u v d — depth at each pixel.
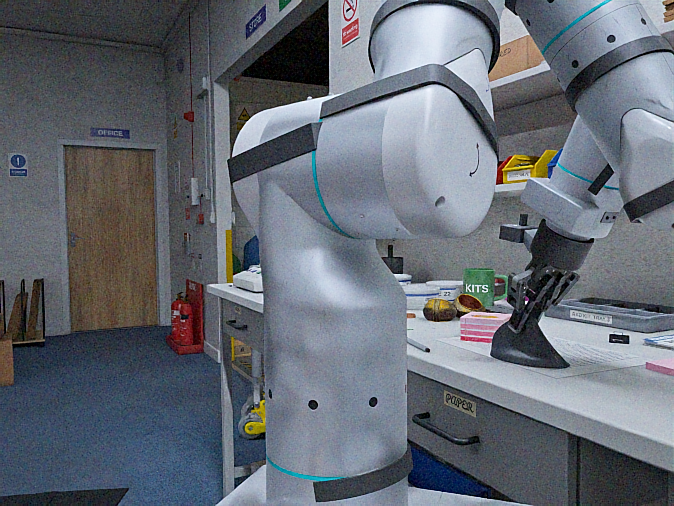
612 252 1.366
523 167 1.321
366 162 0.387
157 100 6.320
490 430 0.793
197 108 5.043
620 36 0.558
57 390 3.887
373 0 2.311
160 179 6.355
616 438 0.583
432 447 0.917
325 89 6.503
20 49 5.689
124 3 5.044
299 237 0.443
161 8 5.182
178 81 5.719
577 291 1.461
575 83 0.590
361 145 0.389
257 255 5.806
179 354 4.934
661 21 1.239
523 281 0.778
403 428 0.468
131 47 6.124
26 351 5.157
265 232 0.455
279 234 0.446
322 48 10.460
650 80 0.554
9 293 5.730
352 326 0.429
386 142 0.377
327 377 0.429
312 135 0.416
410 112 0.371
